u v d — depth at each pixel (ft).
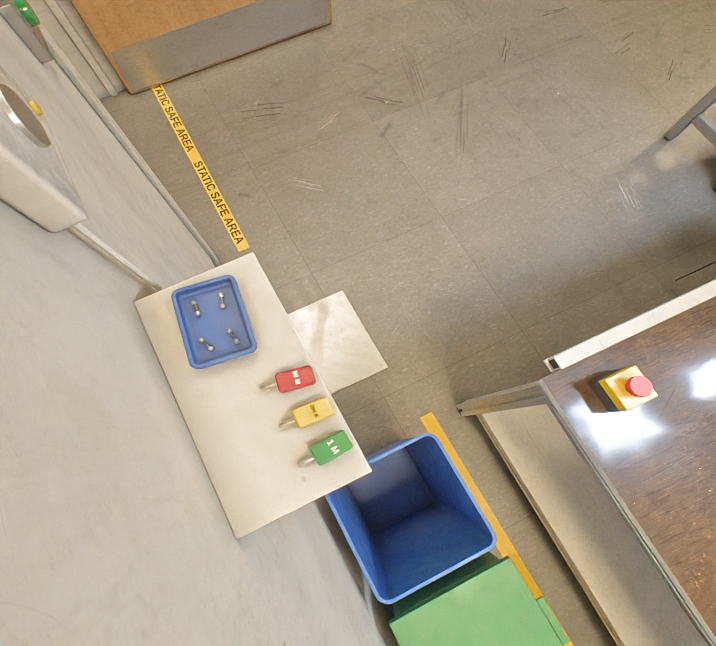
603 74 6.280
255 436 1.380
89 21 5.133
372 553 3.650
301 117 6.099
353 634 2.115
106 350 1.115
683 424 2.504
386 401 4.902
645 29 6.531
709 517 2.356
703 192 5.678
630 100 6.136
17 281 0.884
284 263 5.427
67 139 1.803
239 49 6.318
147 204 2.850
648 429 2.497
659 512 2.365
